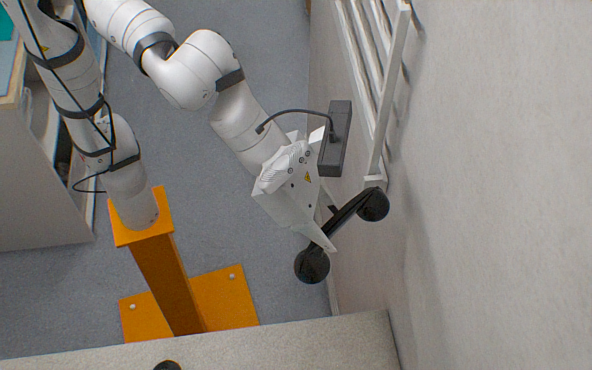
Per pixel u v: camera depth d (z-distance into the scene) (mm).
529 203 563
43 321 2147
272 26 3135
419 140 899
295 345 1209
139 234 1327
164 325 2136
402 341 1158
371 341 1218
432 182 857
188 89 675
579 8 448
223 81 701
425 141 869
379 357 1199
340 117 767
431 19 785
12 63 1712
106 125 1087
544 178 529
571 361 516
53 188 2008
